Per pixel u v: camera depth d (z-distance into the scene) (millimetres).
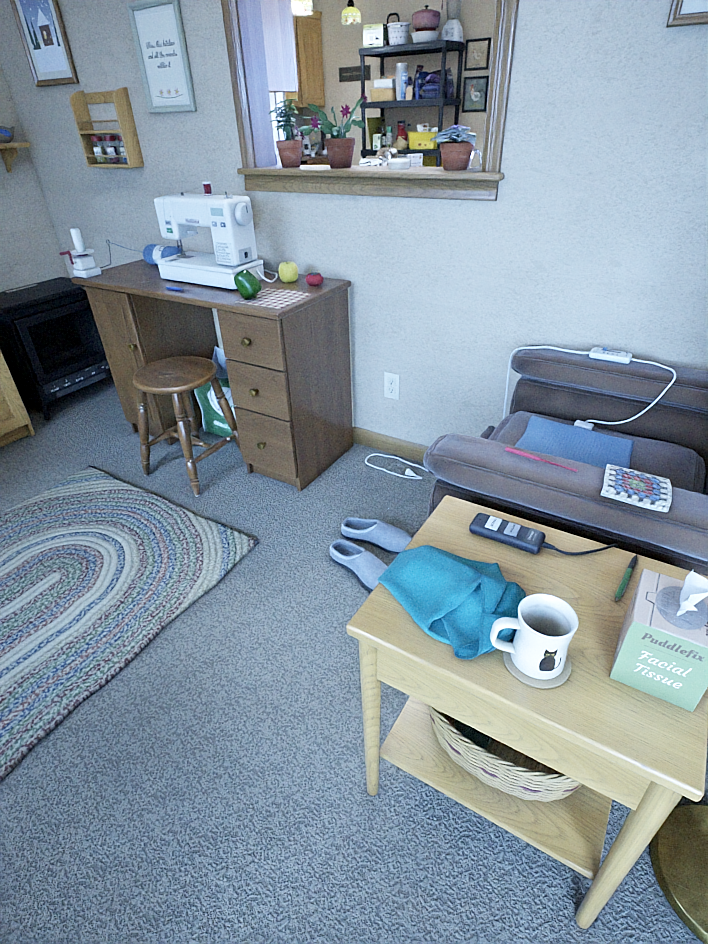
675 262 1496
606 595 908
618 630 846
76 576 1790
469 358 1975
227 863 1093
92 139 2343
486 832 1126
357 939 986
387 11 5188
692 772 663
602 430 1571
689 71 1291
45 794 1217
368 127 5412
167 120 2153
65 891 1061
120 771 1255
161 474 2310
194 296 1920
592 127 1444
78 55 2225
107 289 2154
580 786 1024
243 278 1800
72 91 2339
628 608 803
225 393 2362
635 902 1020
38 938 1001
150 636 1556
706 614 708
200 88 2004
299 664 1486
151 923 1015
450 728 1024
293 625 1601
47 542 1941
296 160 2007
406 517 2014
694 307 1526
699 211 1413
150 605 1671
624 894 1030
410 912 1017
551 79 1439
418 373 2124
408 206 1813
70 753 1295
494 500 1199
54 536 1968
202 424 2656
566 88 1431
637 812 749
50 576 1791
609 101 1398
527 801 1029
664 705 738
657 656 713
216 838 1132
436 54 5152
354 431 2449
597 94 1404
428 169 1766
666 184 1421
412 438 2305
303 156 5991
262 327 1804
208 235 2340
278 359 1839
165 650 1539
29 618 1643
